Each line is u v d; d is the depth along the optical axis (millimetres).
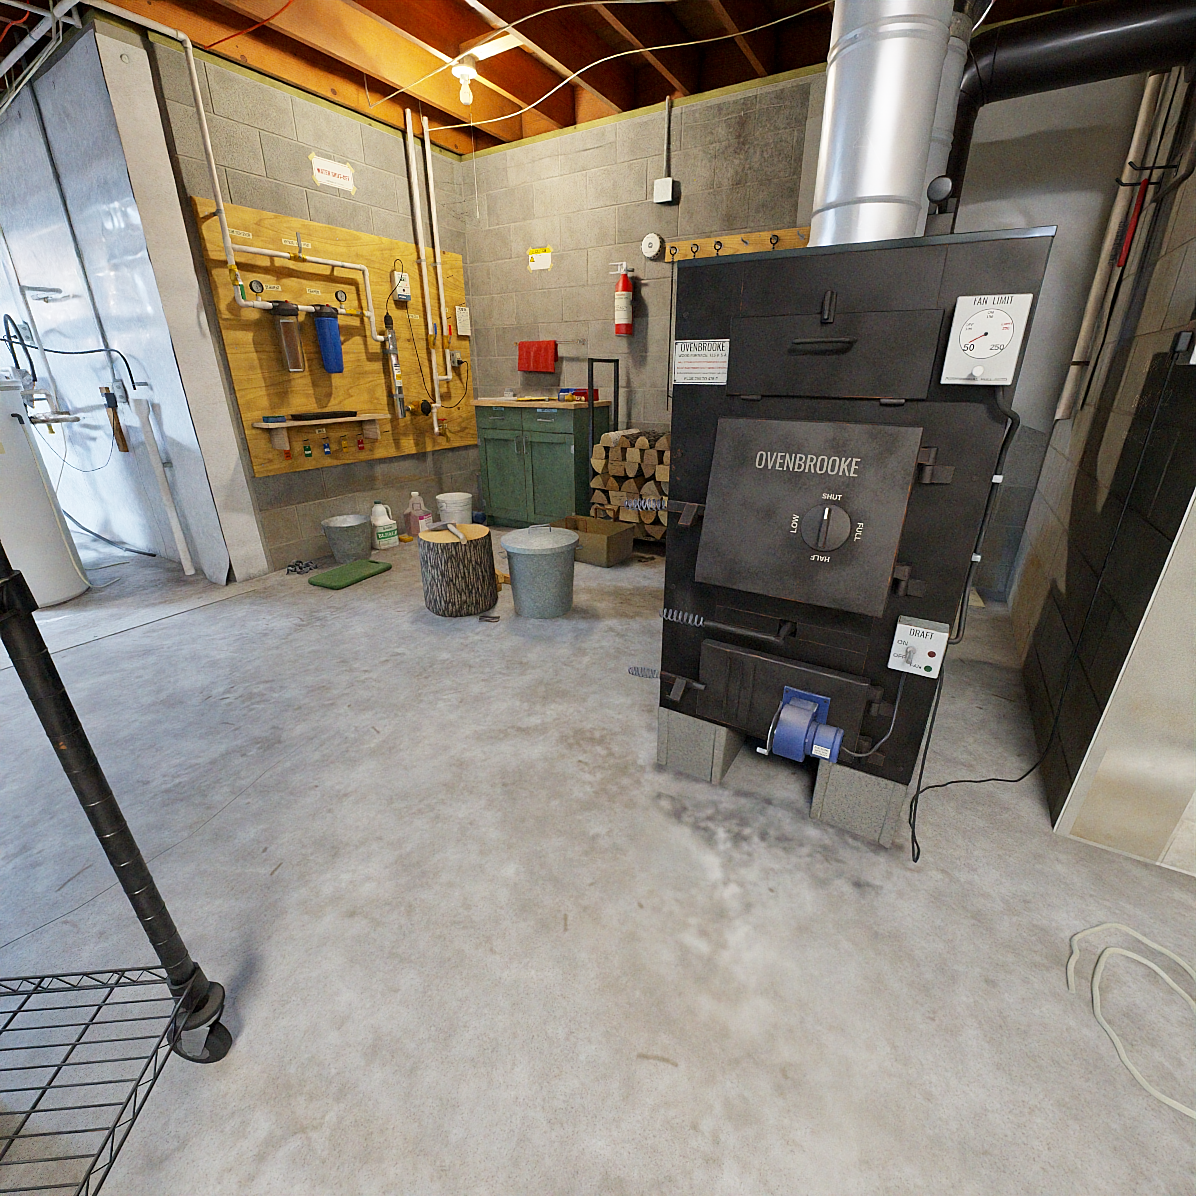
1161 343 1329
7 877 1198
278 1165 758
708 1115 818
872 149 955
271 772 1538
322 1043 907
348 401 3256
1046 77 1545
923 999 972
